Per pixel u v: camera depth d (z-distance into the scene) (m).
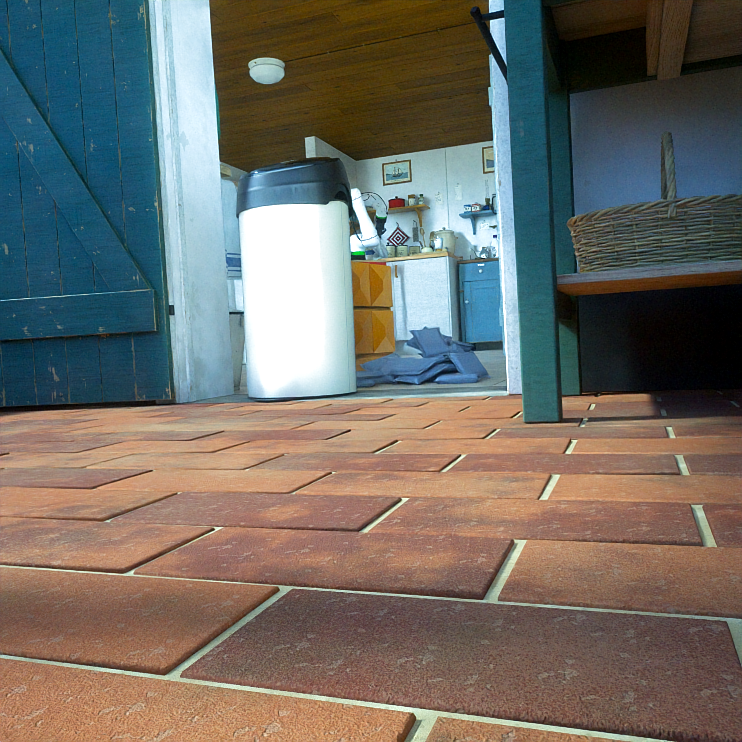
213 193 2.143
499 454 0.825
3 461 1.000
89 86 1.889
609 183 1.545
